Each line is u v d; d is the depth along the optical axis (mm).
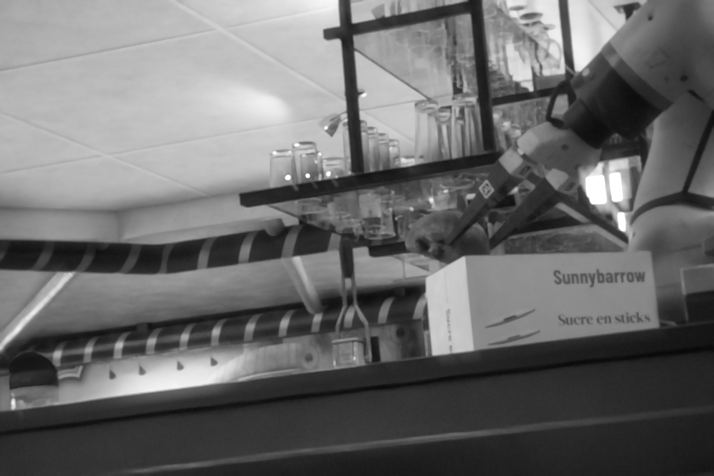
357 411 1474
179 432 1527
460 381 1447
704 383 1380
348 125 4296
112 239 8237
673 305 2264
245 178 7840
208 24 5733
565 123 2123
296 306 11328
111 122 6789
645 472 2938
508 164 2121
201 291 10524
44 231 8086
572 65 5021
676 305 2263
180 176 7711
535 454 2355
